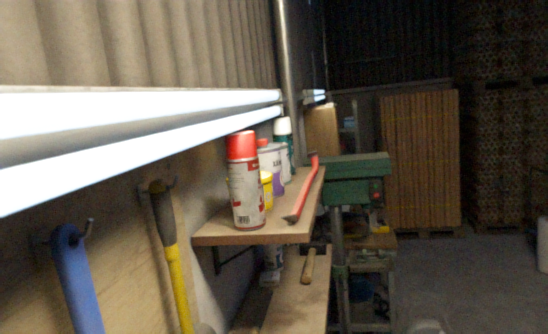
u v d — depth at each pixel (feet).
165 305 2.066
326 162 7.141
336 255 7.710
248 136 2.458
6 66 1.324
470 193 16.434
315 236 9.662
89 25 1.720
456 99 14.610
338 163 7.100
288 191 3.497
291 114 6.062
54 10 1.618
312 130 9.659
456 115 14.723
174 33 2.748
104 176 1.103
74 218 1.442
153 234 1.995
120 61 2.045
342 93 19.153
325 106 10.571
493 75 14.595
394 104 15.142
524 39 14.294
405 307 11.085
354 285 9.675
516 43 14.046
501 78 14.324
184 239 2.350
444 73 18.077
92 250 1.527
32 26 1.402
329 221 9.863
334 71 18.957
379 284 12.453
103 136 1.318
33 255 1.248
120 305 1.680
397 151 15.479
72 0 1.657
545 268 12.003
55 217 1.351
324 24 18.343
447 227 15.516
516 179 15.024
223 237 2.526
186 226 2.544
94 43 1.746
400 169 15.537
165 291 2.076
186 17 2.806
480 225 15.440
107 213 1.636
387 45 18.290
